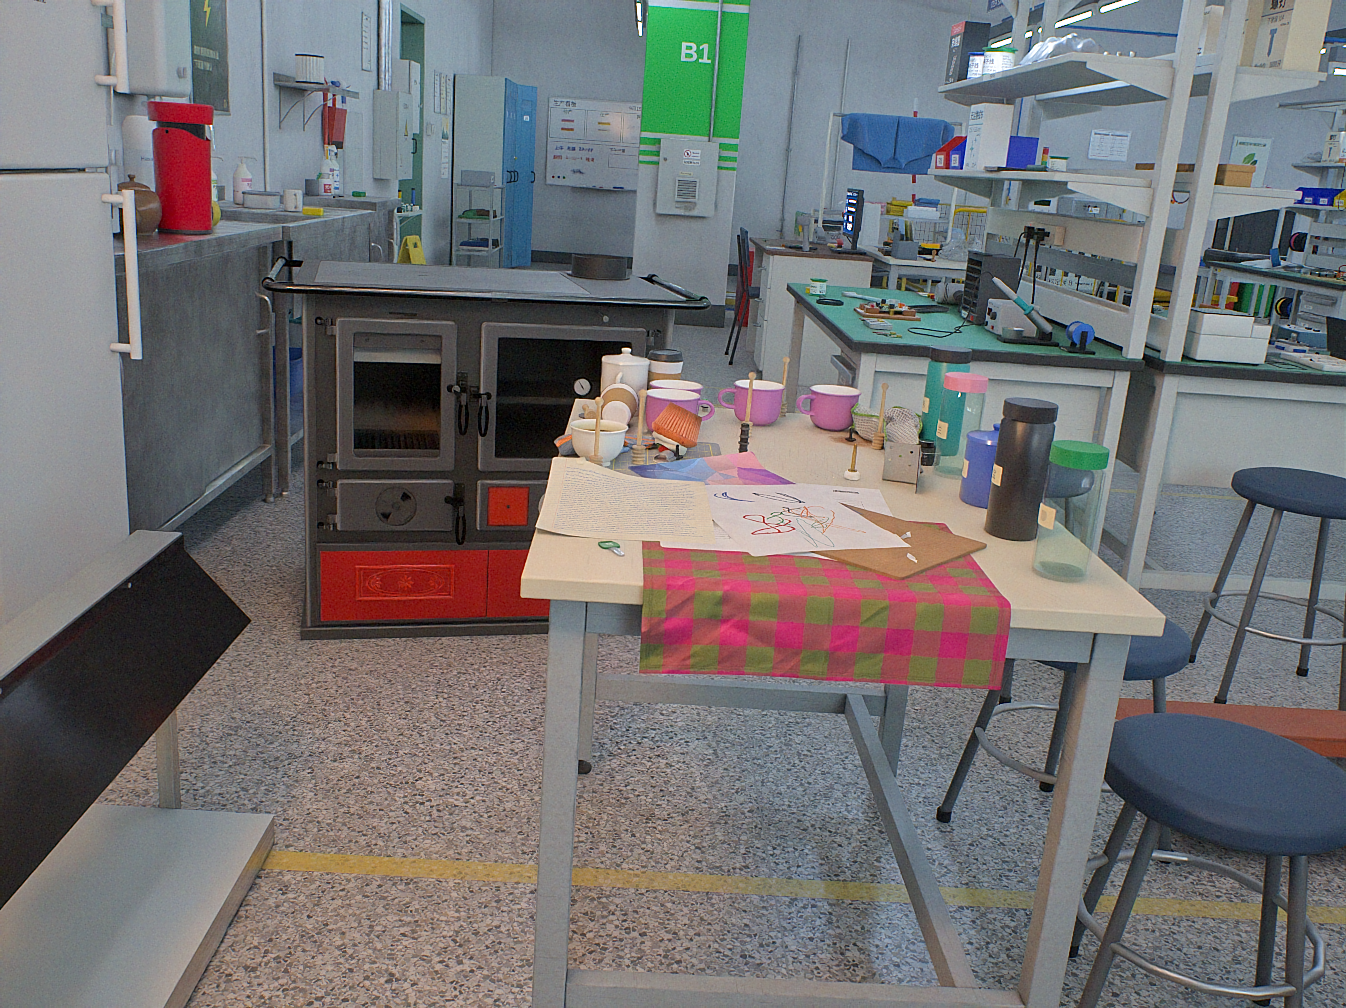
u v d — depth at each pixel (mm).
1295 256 13635
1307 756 1652
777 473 1788
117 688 1573
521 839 2134
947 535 1518
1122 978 1873
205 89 4692
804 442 2007
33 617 1553
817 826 2248
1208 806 1507
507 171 10999
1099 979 1627
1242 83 2878
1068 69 3090
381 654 2862
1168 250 3077
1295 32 2885
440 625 2984
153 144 3162
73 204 2274
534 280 3059
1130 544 3225
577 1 12766
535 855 2088
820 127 13166
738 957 1857
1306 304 7445
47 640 1490
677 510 1545
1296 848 1475
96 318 2403
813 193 13364
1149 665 1985
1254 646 3333
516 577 2991
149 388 2904
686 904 1981
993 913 2018
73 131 2254
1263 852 1482
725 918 1952
